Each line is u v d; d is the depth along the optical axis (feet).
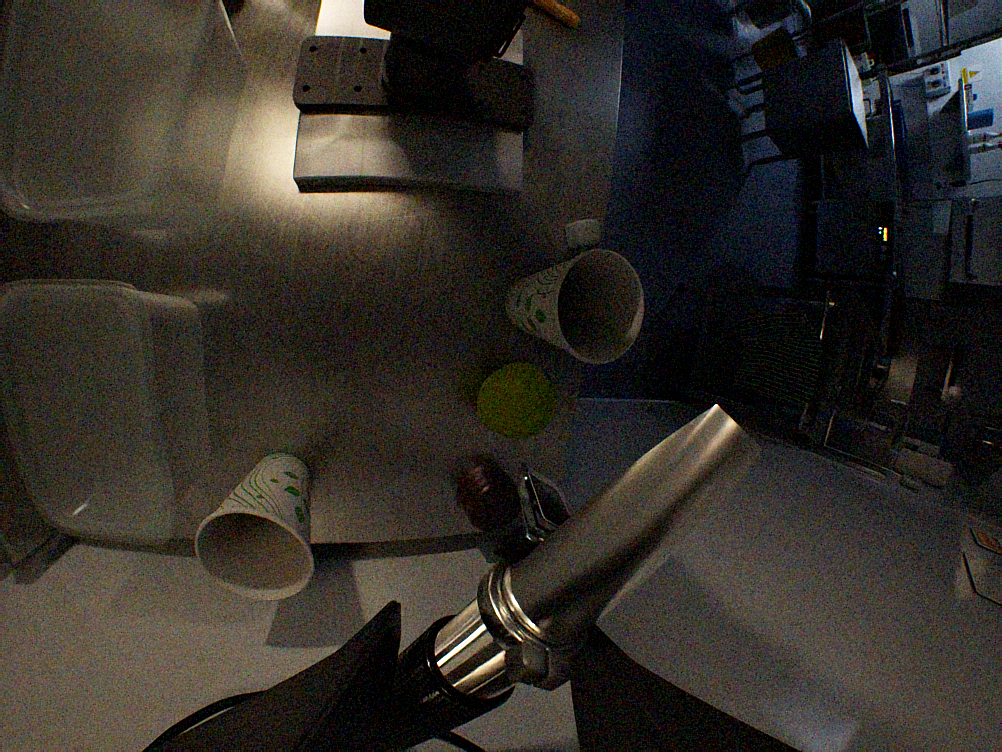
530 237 0.953
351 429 0.871
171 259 0.547
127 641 0.374
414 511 1.016
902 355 6.030
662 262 4.943
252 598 0.504
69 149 0.312
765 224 6.172
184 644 0.455
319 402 0.816
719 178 5.148
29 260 0.327
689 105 4.443
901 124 3.951
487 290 0.941
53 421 0.434
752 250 6.083
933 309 5.073
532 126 0.855
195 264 0.584
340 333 0.799
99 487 0.531
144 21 0.289
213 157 0.524
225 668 0.455
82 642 0.304
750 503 1.765
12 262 0.301
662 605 0.952
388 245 0.794
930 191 4.505
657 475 0.166
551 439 1.174
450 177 0.757
